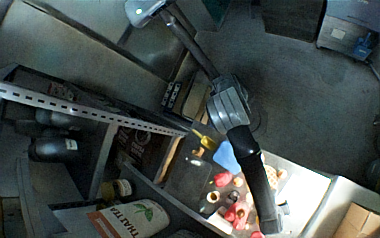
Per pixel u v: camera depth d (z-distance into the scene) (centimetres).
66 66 108.0
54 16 78.3
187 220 46.2
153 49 172.6
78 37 105.5
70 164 70.7
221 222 64.7
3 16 48.6
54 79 94.9
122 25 129.3
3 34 55.8
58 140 48.8
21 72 78.2
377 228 25.4
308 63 135.8
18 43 68.0
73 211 50.7
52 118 45.0
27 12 62.9
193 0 151.2
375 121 86.4
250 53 174.0
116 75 153.5
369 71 93.7
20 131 48.6
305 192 61.6
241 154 38.1
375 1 41.5
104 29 117.5
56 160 47.5
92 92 127.1
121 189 52.3
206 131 96.8
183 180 96.2
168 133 88.2
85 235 42.9
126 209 42.6
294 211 62.2
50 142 45.2
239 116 34.3
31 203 20.3
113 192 49.2
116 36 130.2
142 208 45.5
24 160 29.3
